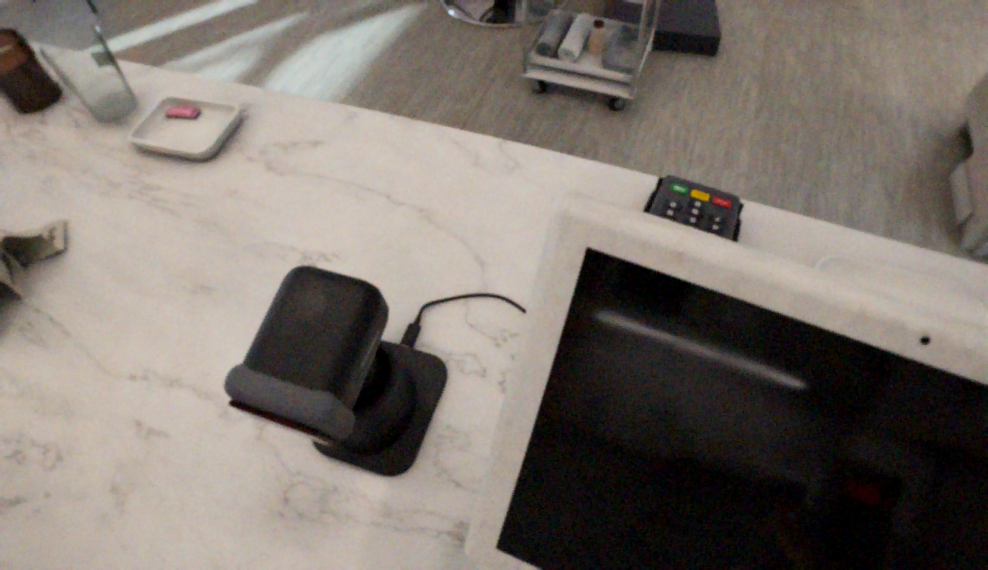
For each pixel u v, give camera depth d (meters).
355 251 0.571
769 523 0.218
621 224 0.201
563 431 0.239
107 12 2.606
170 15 2.552
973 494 0.185
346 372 0.317
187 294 0.548
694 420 0.215
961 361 0.172
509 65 2.199
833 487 0.203
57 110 0.728
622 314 0.211
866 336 0.181
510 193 0.607
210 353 0.510
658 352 0.211
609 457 0.235
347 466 0.450
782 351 0.194
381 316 0.344
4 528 0.424
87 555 0.412
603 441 0.234
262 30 2.426
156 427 0.471
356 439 0.429
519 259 0.559
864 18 2.367
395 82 2.163
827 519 0.208
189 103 0.699
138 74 0.765
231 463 0.452
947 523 0.191
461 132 0.664
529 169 0.626
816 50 2.232
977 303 0.498
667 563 0.244
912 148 1.898
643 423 0.224
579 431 0.236
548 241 0.215
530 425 0.245
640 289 0.206
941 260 0.543
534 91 2.103
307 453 0.456
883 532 0.202
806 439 0.201
